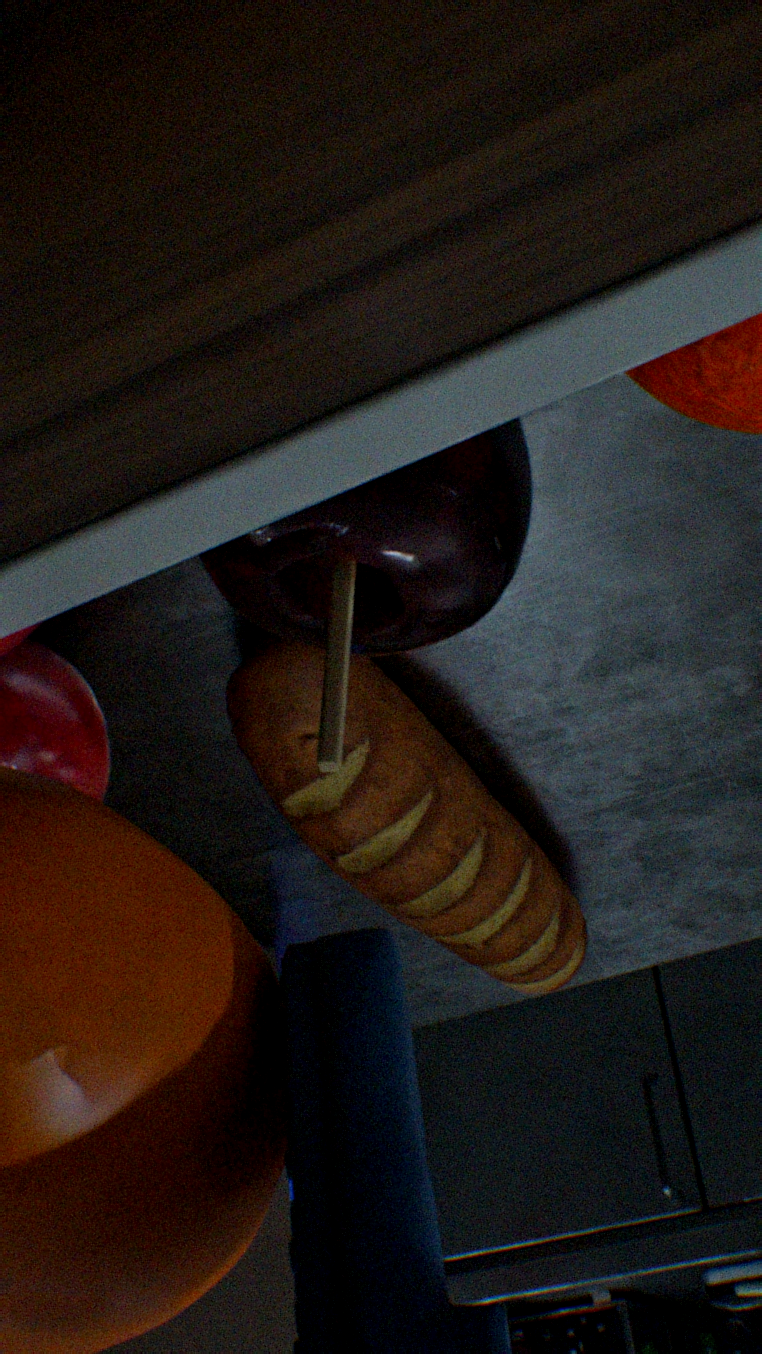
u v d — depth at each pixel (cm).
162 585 45.5
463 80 13.2
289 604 33.1
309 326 15.6
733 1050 184.1
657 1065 188.1
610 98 13.5
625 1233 180.5
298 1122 11.8
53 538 18.7
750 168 14.4
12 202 13.9
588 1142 187.8
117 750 54.1
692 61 13.3
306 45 12.7
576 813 62.6
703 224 14.9
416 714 50.8
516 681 52.6
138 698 51.1
